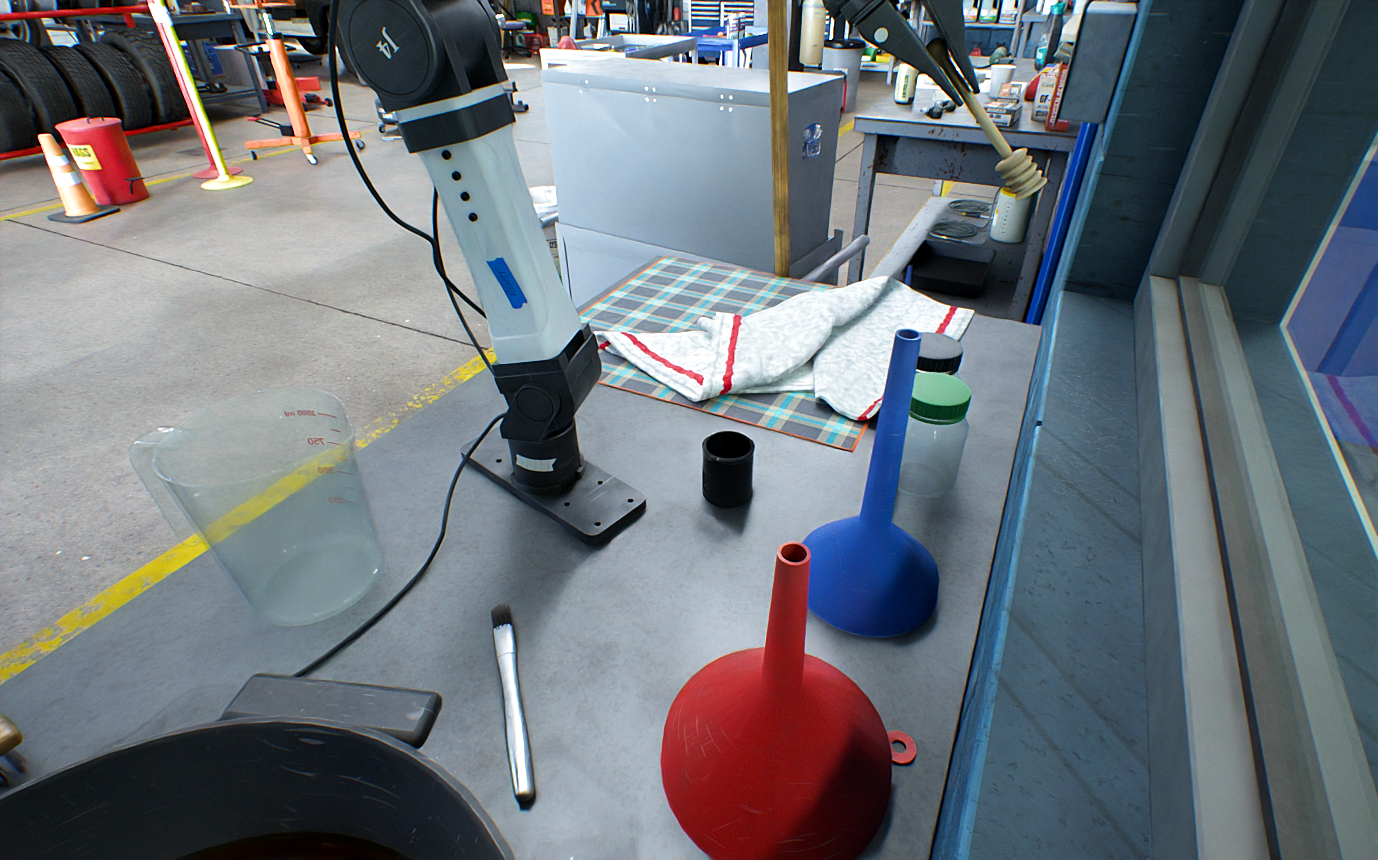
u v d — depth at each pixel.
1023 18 5.599
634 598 0.544
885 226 3.959
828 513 0.625
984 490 0.651
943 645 0.506
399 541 0.597
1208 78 0.601
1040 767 0.307
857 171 4.957
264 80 8.672
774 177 0.969
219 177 4.707
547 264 0.543
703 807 0.387
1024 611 0.380
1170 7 0.589
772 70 0.869
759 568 0.570
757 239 1.413
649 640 0.510
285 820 0.371
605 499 0.626
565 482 0.640
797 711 0.384
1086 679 0.344
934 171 2.219
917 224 3.306
